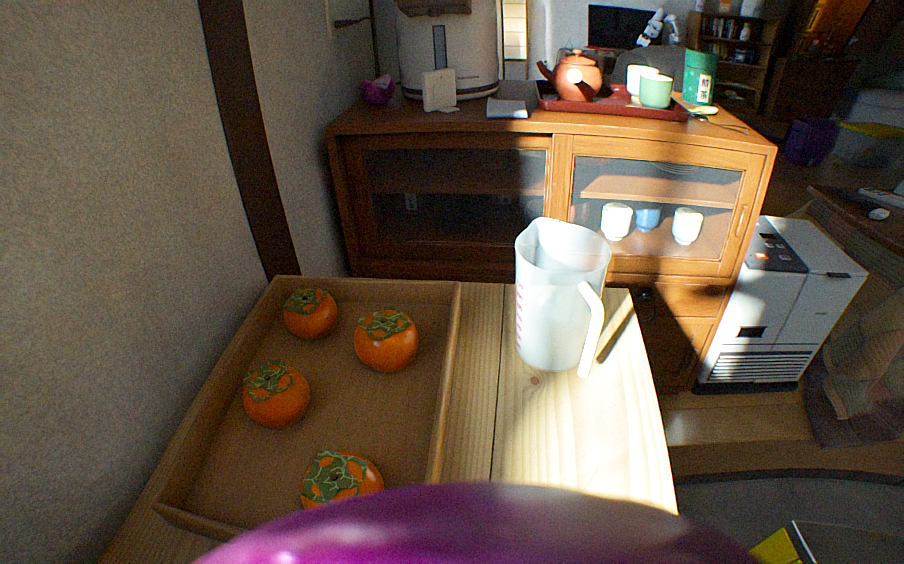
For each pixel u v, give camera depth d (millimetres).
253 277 623
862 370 909
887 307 925
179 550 315
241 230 585
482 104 799
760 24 3181
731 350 961
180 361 457
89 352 318
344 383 480
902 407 897
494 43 796
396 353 463
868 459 904
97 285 329
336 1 795
